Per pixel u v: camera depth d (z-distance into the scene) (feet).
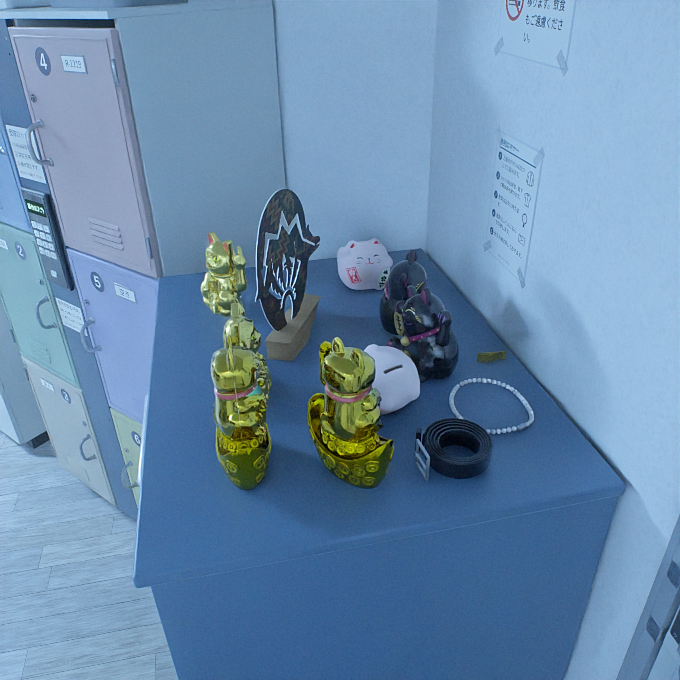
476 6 3.499
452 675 3.163
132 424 6.094
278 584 2.506
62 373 6.625
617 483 2.635
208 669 2.697
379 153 4.833
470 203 3.965
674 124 2.133
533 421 3.014
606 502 2.701
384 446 2.474
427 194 4.732
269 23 4.818
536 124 3.039
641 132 2.305
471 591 2.820
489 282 3.841
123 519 7.666
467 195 3.995
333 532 2.448
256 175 5.204
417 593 2.739
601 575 2.992
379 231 5.168
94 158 4.492
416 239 4.976
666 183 2.213
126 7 4.119
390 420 3.051
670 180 2.191
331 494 2.628
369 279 4.220
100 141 4.356
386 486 2.660
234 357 2.465
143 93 4.106
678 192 2.160
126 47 3.908
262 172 5.252
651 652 2.621
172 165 4.474
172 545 2.411
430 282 4.386
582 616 3.149
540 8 2.849
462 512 2.520
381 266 4.207
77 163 4.657
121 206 4.550
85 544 7.334
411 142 4.620
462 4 3.676
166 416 3.125
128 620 6.443
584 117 2.643
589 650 3.197
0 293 6.714
